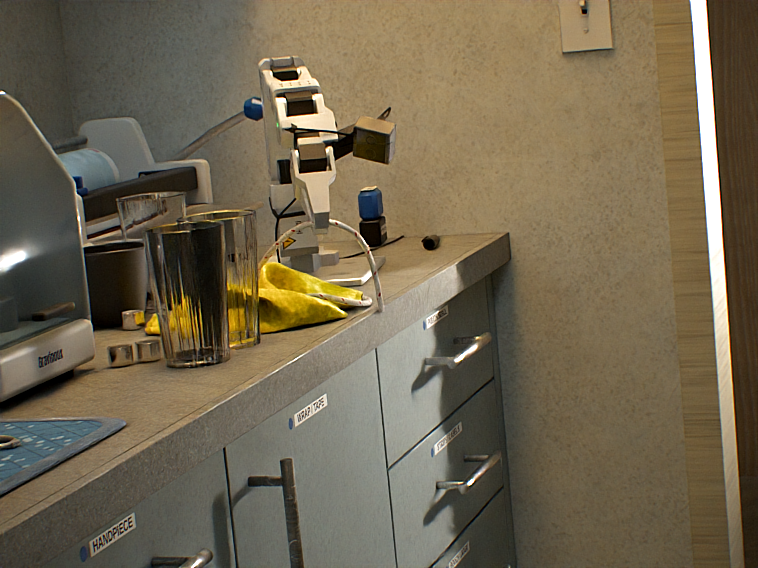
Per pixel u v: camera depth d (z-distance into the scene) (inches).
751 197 143.83
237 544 65.76
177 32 103.83
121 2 104.56
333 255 90.24
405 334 85.44
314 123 79.17
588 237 98.64
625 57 96.50
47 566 52.69
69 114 106.35
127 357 70.46
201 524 62.91
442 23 99.16
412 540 85.01
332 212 102.78
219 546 64.25
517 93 98.54
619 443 99.95
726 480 98.99
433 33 99.40
